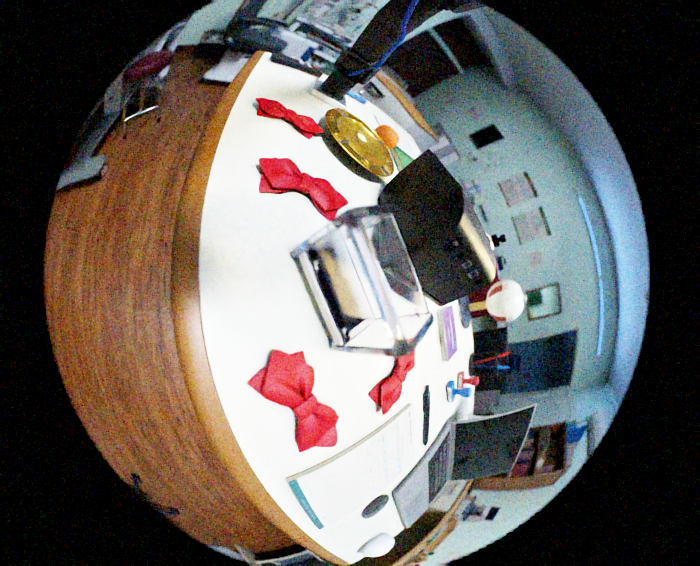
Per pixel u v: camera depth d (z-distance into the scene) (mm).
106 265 321
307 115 237
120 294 372
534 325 1753
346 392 176
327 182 213
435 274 213
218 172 135
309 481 108
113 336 302
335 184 238
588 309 973
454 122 2394
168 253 574
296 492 94
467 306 471
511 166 1836
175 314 99
